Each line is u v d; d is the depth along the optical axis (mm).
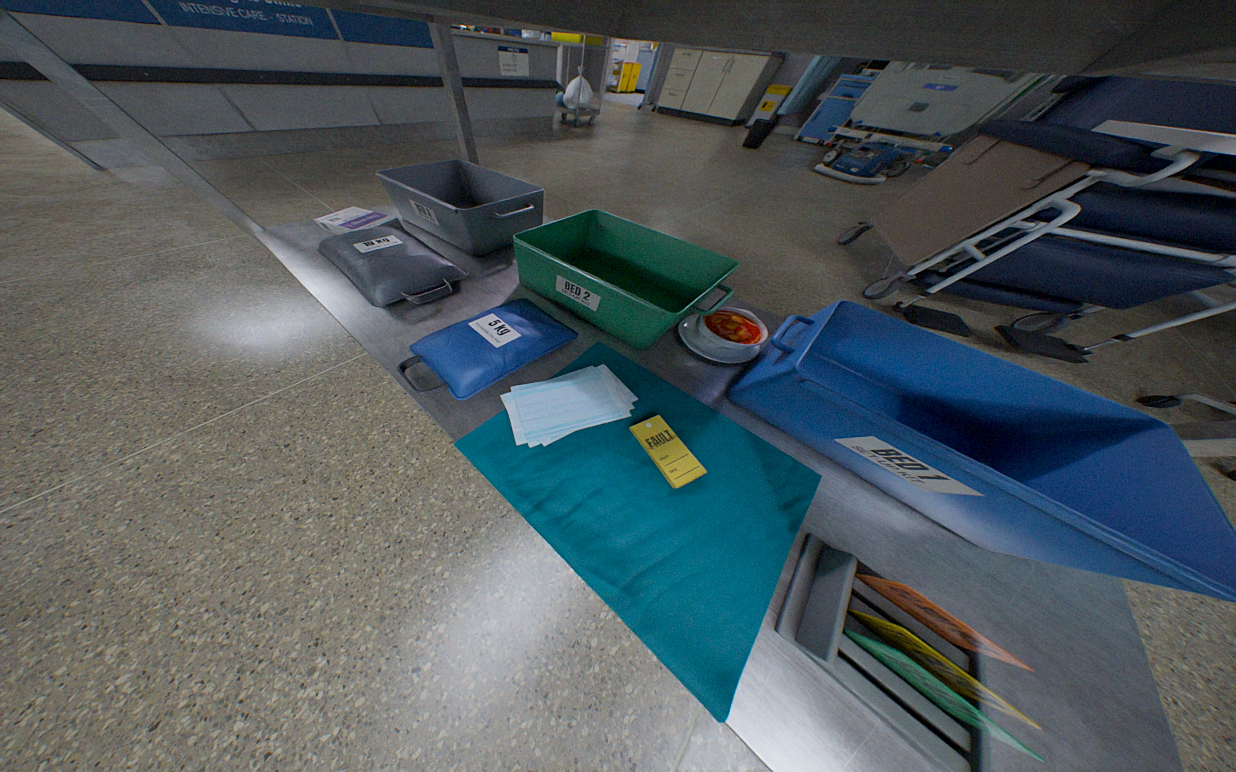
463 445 356
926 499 321
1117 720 239
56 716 332
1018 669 256
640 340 466
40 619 382
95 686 348
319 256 624
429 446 583
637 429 378
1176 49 141
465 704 360
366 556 454
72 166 1407
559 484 334
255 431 577
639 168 2196
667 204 1687
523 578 450
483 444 359
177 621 390
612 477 344
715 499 336
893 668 231
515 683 375
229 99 1492
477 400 405
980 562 312
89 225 1053
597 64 5077
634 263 645
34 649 364
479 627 409
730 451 380
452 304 546
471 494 528
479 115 2366
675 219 1535
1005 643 267
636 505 325
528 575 453
